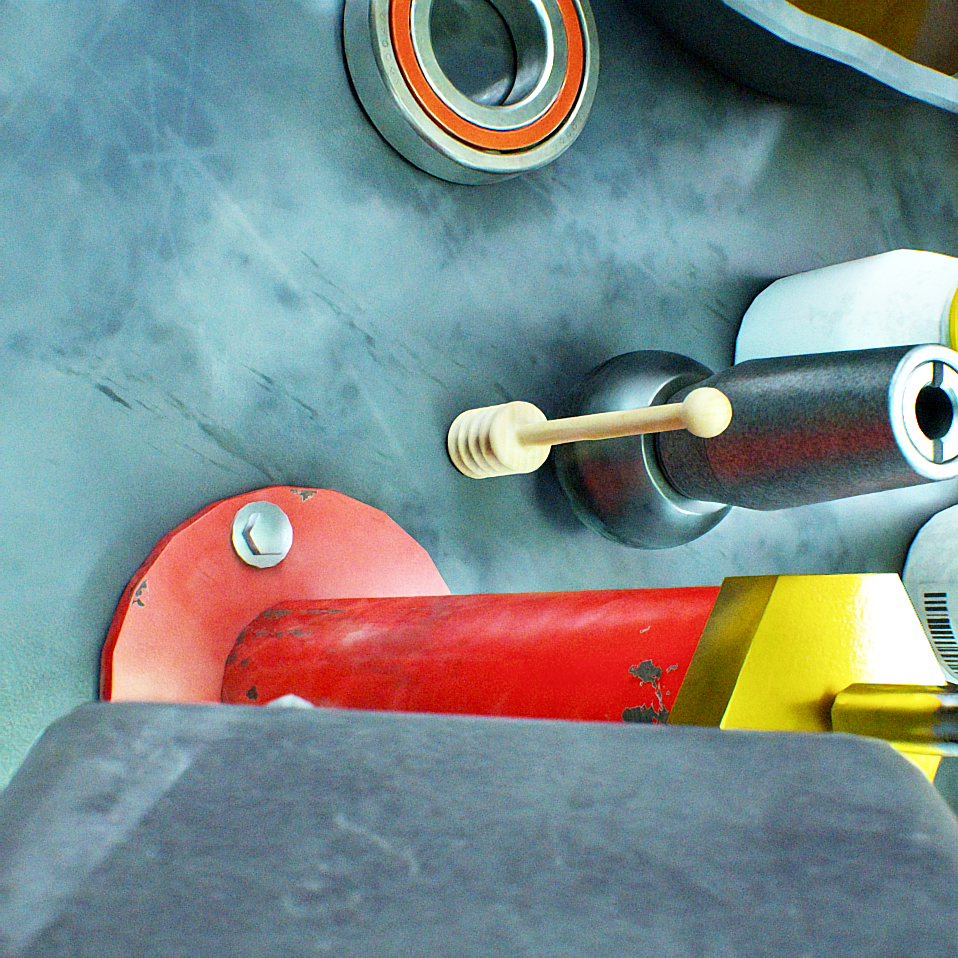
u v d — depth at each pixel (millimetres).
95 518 481
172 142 500
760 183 616
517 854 53
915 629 340
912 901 51
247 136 513
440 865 52
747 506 502
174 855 52
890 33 635
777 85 598
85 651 478
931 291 548
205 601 488
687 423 457
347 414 524
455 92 529
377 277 533
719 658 323
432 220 544
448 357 544
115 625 478
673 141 597
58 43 484
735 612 327
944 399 460
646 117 591
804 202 627
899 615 338
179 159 501
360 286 530
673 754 62
